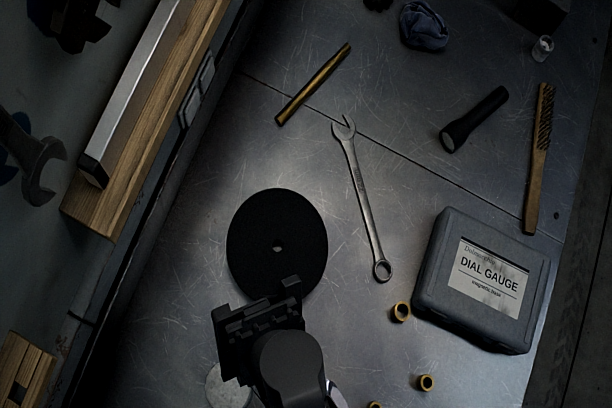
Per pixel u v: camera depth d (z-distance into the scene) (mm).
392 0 1154
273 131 1075
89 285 807
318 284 1015
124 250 874
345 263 1028
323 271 996
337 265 1026
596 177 2115
